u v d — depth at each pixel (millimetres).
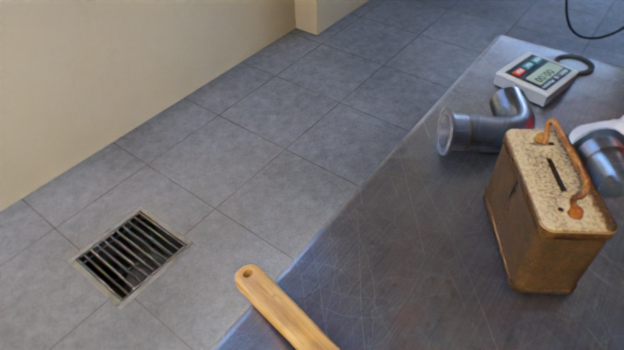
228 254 1456
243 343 322
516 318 330
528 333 322
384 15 2691
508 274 349
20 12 1408
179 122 1975
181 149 1842
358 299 345
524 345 315
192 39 2013
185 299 1341
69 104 1664
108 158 1812
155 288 1371
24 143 1586
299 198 1628
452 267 364
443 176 439
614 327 323
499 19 2615
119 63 1764
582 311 333
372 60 2317
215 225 1546
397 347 317
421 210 408
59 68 1579
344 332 326
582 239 293
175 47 1954
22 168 1617
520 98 467
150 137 1904
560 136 317
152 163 1784
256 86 2168
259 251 1462
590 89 540
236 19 2185
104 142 1856
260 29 2357
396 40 2464
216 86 2176
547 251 306
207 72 2172
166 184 1697
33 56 1492
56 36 1527
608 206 406
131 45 1774
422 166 450
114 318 1302
